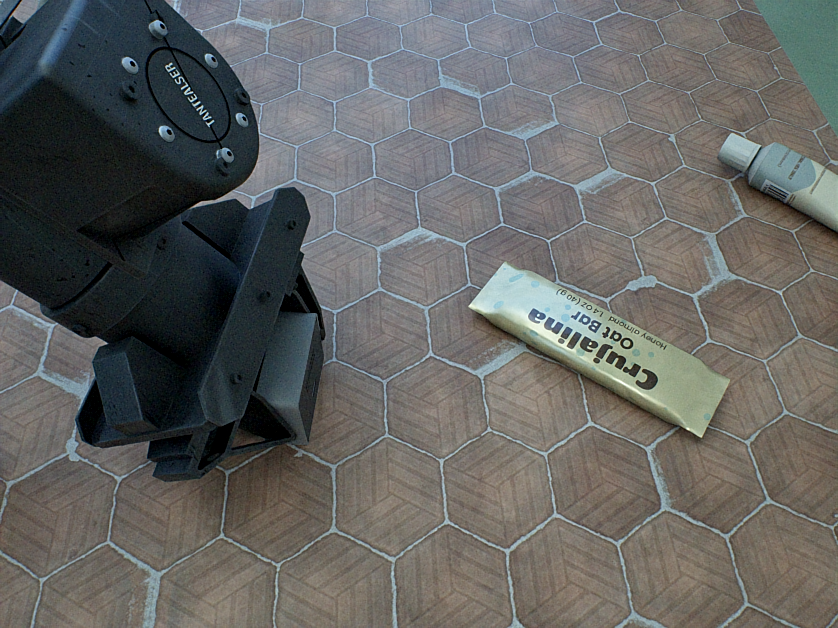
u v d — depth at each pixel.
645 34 0.549
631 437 0.349
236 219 0.320
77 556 0.310
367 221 0.429
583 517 0.325
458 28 0.548
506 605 0.302
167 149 0.199
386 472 0.336
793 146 0.477
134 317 0.264
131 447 0.341
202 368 0.274
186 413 0.263
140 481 0.331
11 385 0.359
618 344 0.361
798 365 0.375
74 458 0.337
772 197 0.448
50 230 0.237
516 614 0.300
